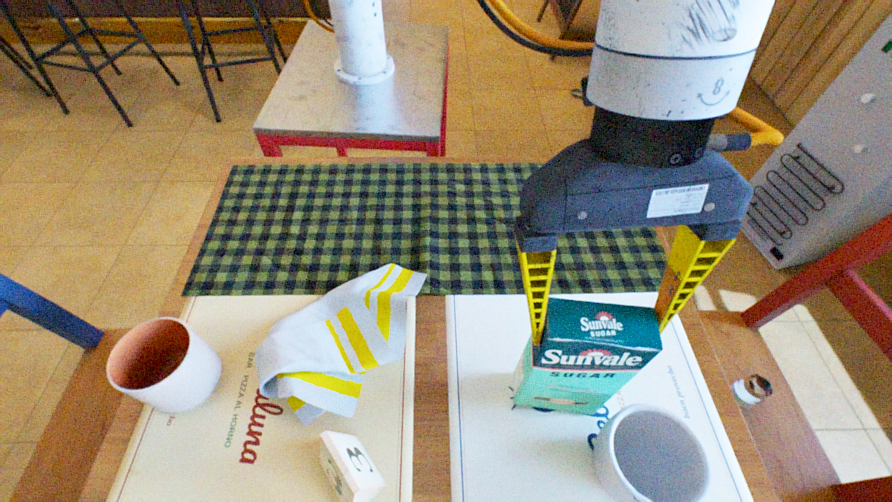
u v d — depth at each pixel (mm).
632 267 576
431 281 552
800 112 1932
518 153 1841
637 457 424
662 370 489
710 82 191
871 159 1137
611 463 357
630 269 574
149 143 1856
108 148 1833
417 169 691
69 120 1950
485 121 1977
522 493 412
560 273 568
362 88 831
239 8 2230
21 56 2156
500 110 2031
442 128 1210
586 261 581
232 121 1958
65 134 1888
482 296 547
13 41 2359
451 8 2691
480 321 525
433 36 962
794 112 1964
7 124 1927
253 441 438
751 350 807
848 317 1365
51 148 1829
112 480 415
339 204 642
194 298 541
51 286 1406
